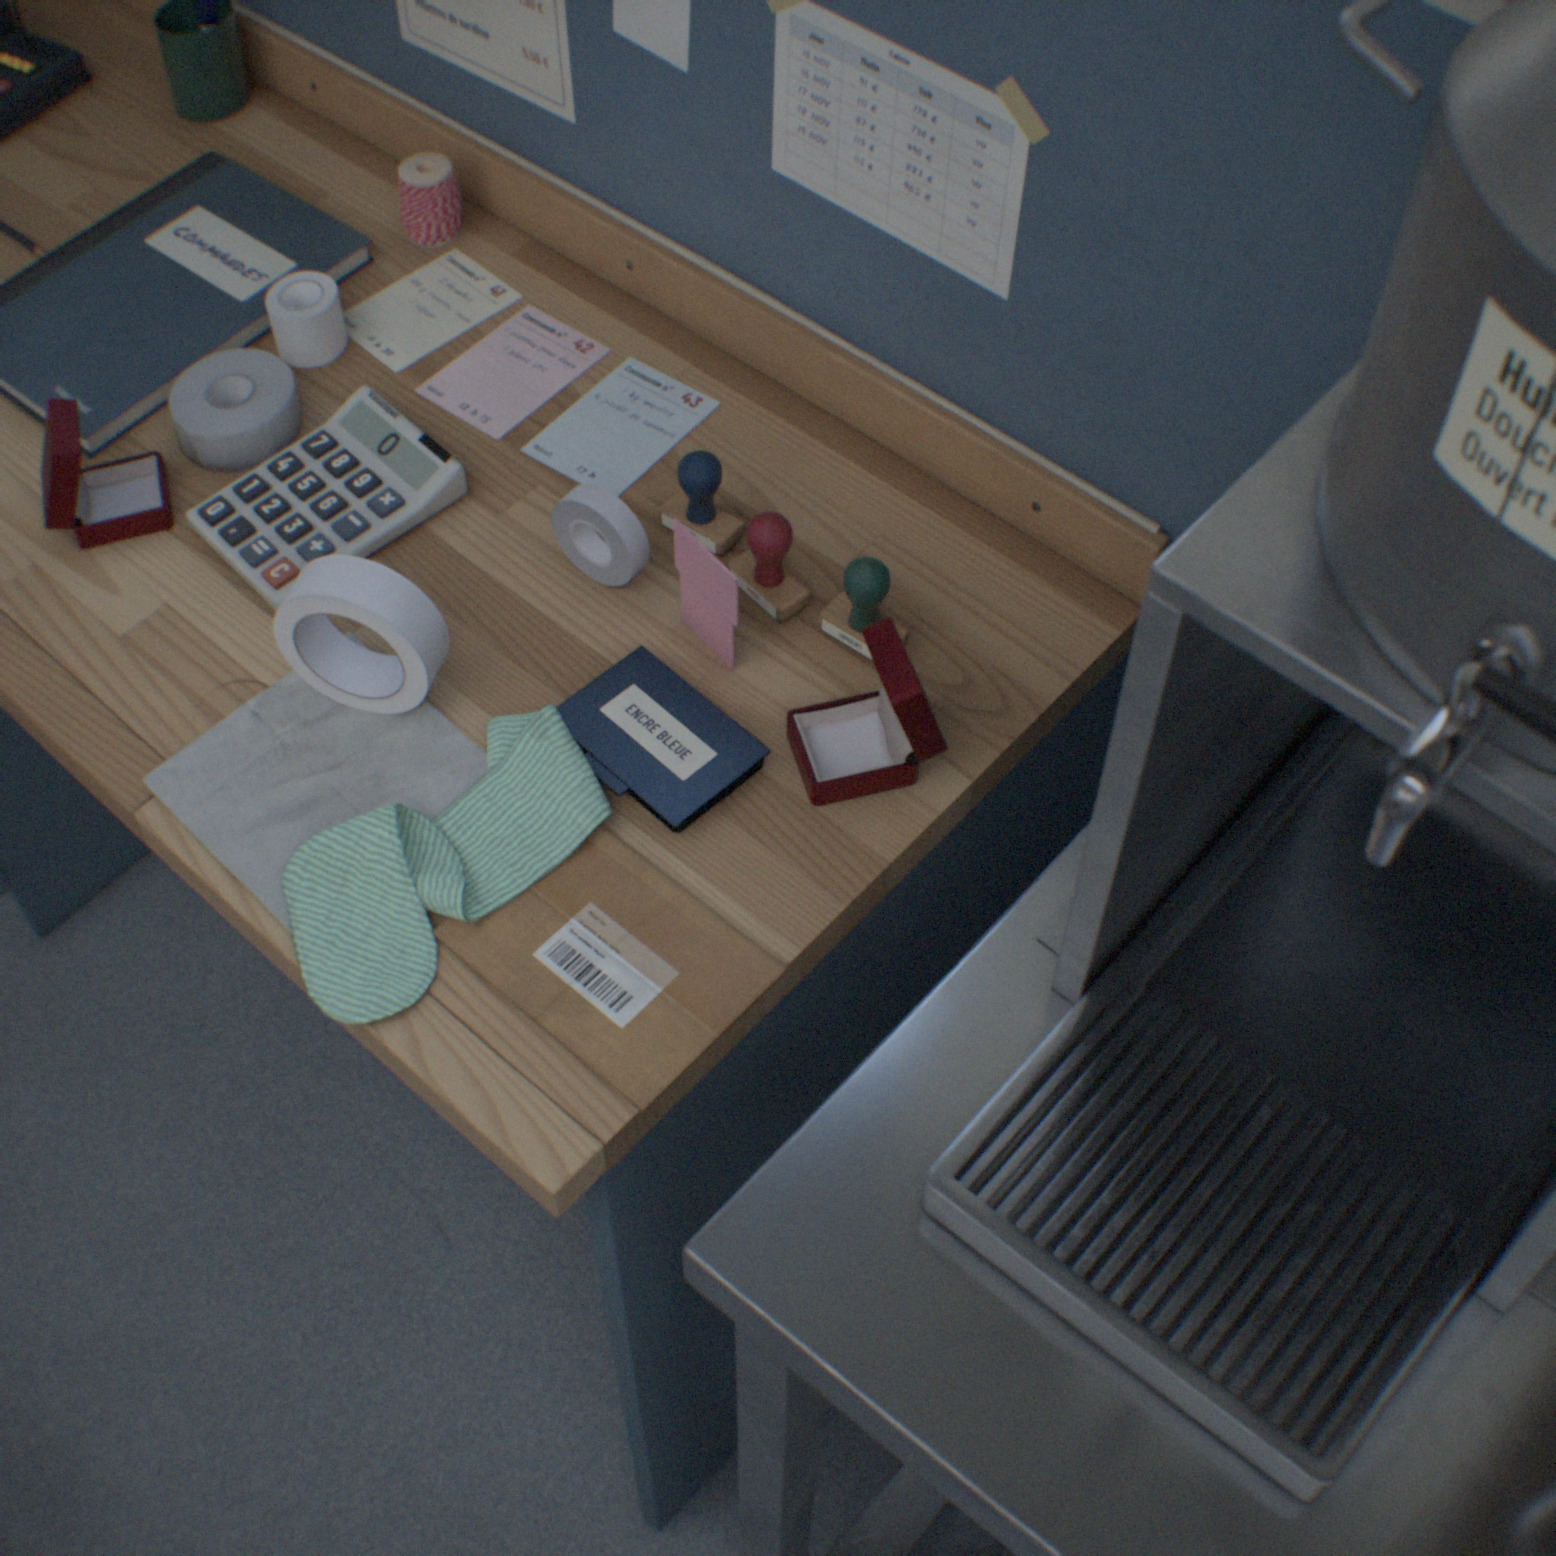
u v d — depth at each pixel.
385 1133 1.963
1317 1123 0.982
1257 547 0.800
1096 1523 0.883
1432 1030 1.043
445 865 1.181
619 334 1.500
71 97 1.704
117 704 1.269
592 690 1.262
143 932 2.100
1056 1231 0.946
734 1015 1.133
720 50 1.300
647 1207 1.202
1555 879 1.105
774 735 1.264
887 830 1.221
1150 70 1.066
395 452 1.380
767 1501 1.286
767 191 1.362
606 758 1.229
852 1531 1.517
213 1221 1.897
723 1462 1.762
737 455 1.420
